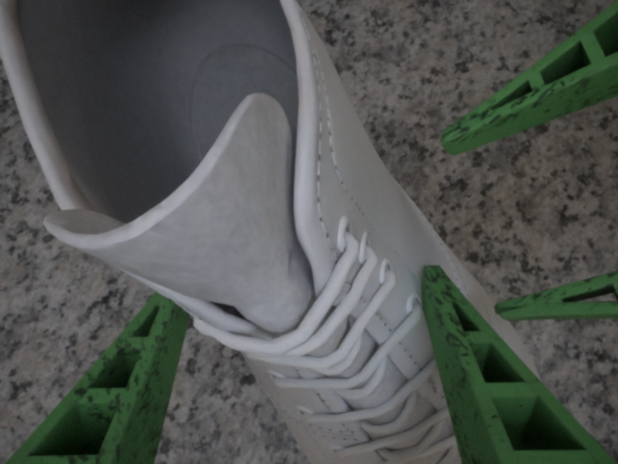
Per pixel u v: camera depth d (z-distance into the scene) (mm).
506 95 143
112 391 97
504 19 606
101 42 151
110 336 527
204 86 210
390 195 138
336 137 92
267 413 494
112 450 85
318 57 101
